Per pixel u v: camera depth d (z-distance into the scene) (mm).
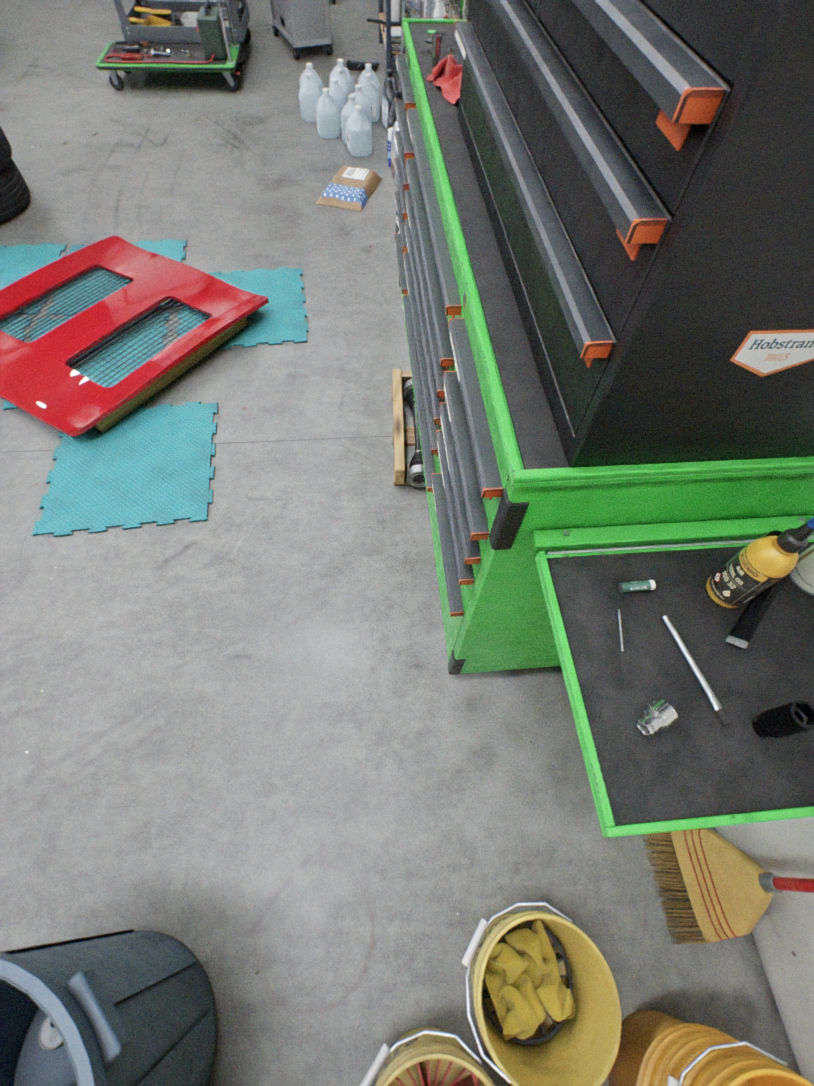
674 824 564
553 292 680
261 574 1751
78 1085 636
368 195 3105
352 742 1477
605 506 728
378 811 1387
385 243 2861
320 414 2155
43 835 1332
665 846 1367
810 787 596
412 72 1465
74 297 2451
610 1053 954
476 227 967
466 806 1401
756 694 651
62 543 1789
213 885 1288
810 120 347
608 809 570
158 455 1997
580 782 1442
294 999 1180
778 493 738
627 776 596
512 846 1355
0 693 1516
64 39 4353
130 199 3017
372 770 1440
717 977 1227
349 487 1959
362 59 4342
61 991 695
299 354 2349
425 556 1810
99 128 3492
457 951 1236
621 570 740
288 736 1480
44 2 4846
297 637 1638
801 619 709
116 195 3035
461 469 900
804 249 428
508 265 875
